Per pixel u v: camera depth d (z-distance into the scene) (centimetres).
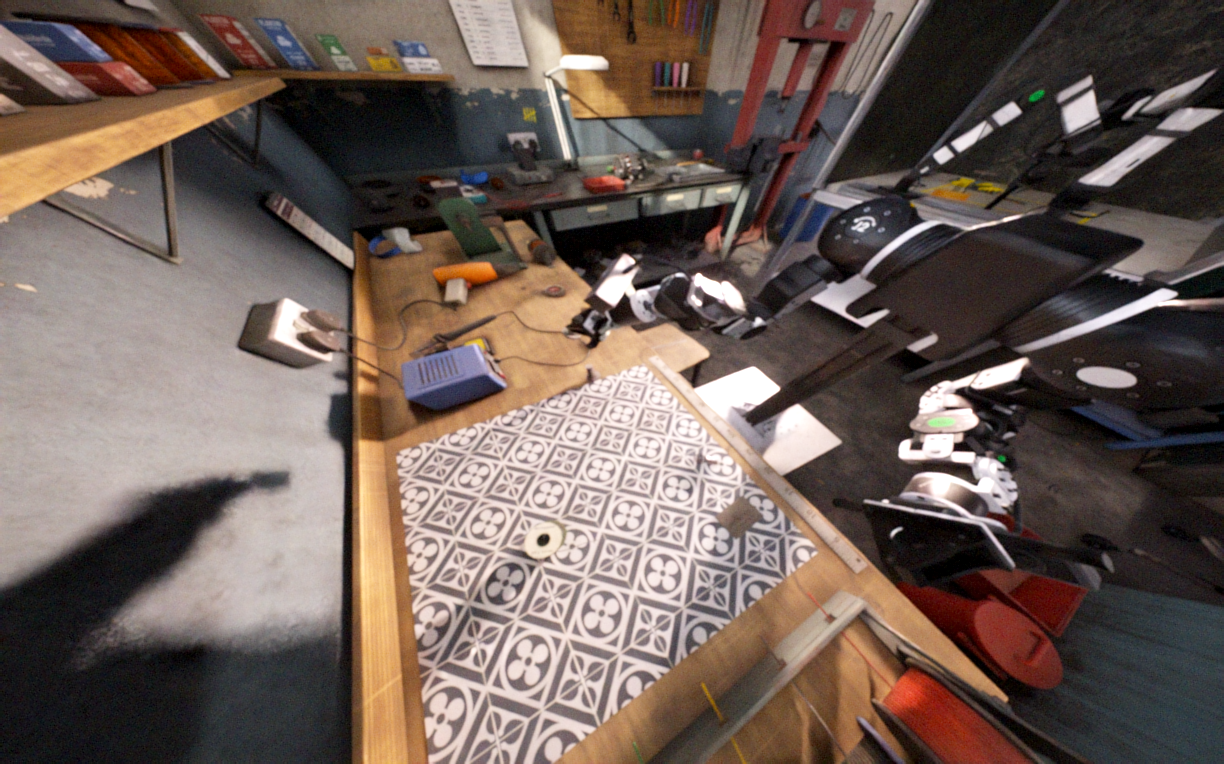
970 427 31.4
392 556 37.5
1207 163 106.6
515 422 51.8
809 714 29.2
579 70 126.9
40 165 14.7
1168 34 99.8
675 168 156.5
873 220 32.2
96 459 22.2
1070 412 145.3
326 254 73.3
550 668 30.9
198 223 43.7
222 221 48.3
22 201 13.3
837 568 37.8
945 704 23.3
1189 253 92.2
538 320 72.5
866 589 36.3
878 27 169.5
